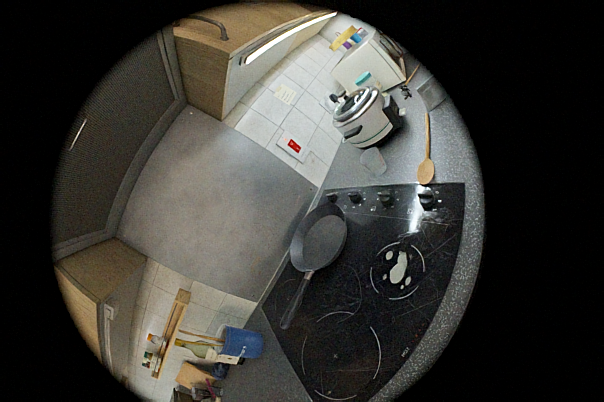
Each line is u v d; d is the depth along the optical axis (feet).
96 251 0.924
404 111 0.951
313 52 1.908
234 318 2.002
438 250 0.558
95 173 0.711
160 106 1.058
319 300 1.217
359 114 1.145
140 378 1.469
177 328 1.465
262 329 1.660
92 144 0.551
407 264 0.718
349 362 0.668
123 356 1.159
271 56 1.294
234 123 1.708
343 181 1.762
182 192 1.619
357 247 1.158
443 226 0.570
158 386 1.612
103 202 0.957
